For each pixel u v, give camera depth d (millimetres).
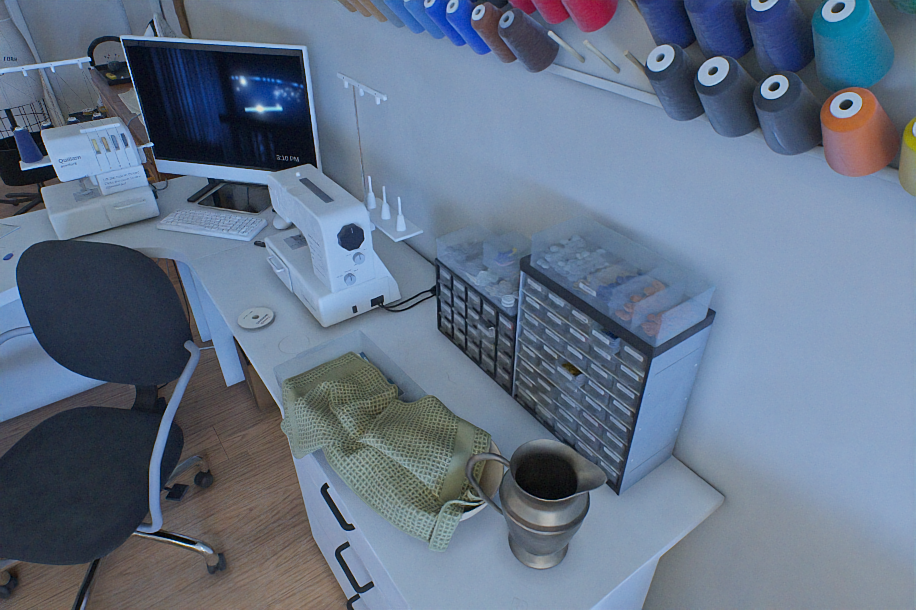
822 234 783
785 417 927
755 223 857
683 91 774
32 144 1903
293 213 1485
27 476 1503
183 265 2380
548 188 1205
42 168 3393
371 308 1541
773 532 1027
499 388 1319
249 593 1687
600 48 960
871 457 833
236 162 2006
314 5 1809
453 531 962
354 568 1365
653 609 1415
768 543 1045
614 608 1153
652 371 917
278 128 1899
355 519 1051
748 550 1091
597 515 1056
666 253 1011
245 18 2368
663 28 770
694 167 908
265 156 1966
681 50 748
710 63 707
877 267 741
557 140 1136
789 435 933
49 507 1431
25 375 2192
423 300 1583
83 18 4483
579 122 1073
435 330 1488
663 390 978
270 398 2258
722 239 911
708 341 1001
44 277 1518
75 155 1795
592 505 1073
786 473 962
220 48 1804
